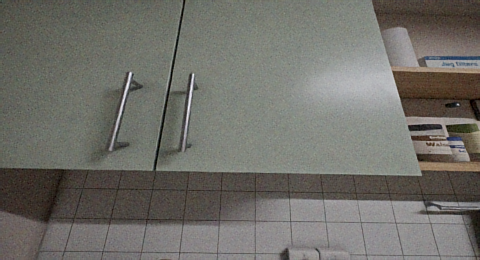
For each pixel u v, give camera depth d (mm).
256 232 476
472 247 476
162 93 269
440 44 709
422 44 707
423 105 620
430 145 415
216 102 266
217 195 503
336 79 284
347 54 300
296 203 501
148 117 256
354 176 529
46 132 246
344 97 274
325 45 305
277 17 323
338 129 257
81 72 277
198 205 494
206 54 294
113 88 270
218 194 504
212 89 273
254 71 285
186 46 298
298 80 282
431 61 520
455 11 741
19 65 279
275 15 325
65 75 275
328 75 286
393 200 510
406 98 627
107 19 313
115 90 269
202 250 460
